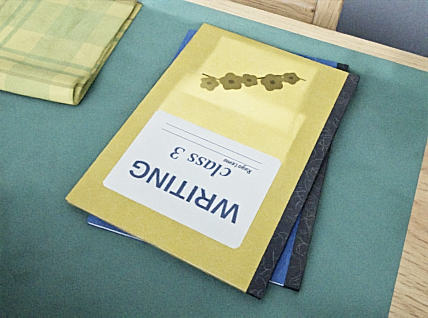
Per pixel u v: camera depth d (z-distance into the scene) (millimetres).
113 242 369
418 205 389
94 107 450
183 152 404
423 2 969
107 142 426
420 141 428
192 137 414
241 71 462
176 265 358
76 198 378
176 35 511
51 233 373
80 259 361
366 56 492
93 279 352
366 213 385
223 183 386
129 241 370
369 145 425
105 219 372
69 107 450
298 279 346
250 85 450
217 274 342
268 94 444
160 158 401
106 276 353
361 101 456
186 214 369
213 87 449
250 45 484
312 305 341
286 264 353
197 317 336
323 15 651
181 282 350
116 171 393
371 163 413
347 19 1131
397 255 363
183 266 358
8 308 339
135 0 540
